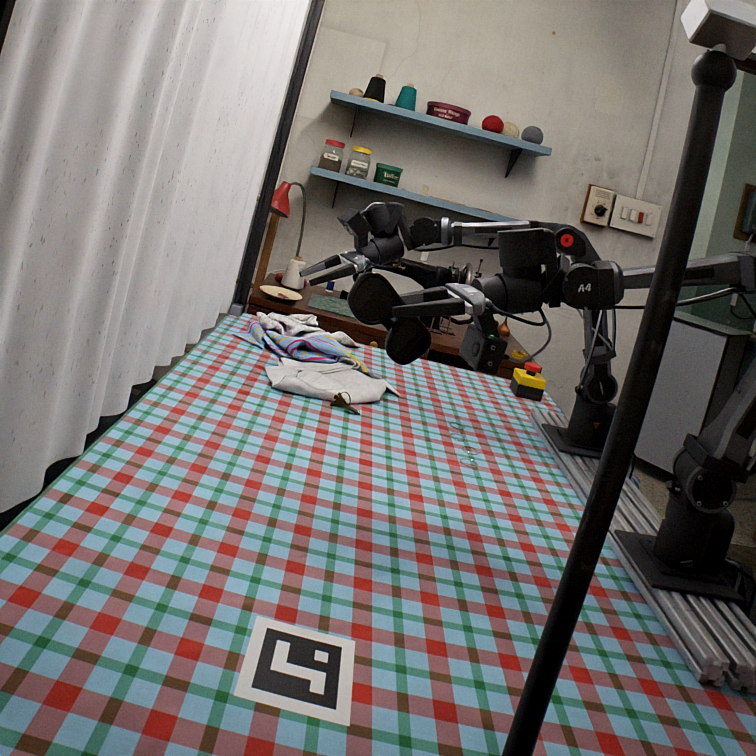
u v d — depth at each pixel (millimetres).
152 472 733
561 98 2324
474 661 533
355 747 413
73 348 683
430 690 486
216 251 1277
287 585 587
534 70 2326
